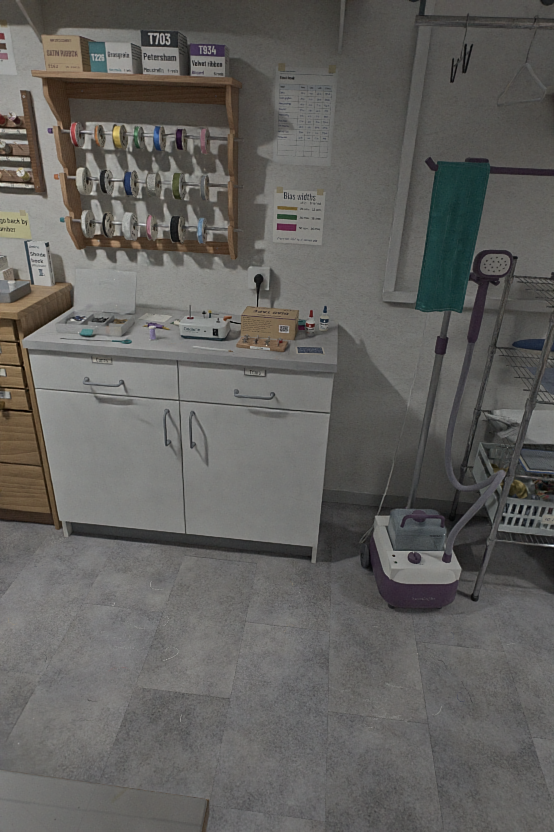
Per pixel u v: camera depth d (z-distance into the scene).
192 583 2.116
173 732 1.591
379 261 2.089
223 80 1.704
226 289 2.205
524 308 2.087
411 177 1.944
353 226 2.041
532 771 1.533
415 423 2.390
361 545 2.240
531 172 1.440
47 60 1.764
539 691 1.759
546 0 1.671
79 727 1.593
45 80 1.793
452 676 1.795
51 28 1.852
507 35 1.727
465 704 1.708
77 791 0.613
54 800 0.604
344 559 2.271
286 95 1.866
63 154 1.942
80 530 2.351
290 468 2.017
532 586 2.176
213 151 1.974
